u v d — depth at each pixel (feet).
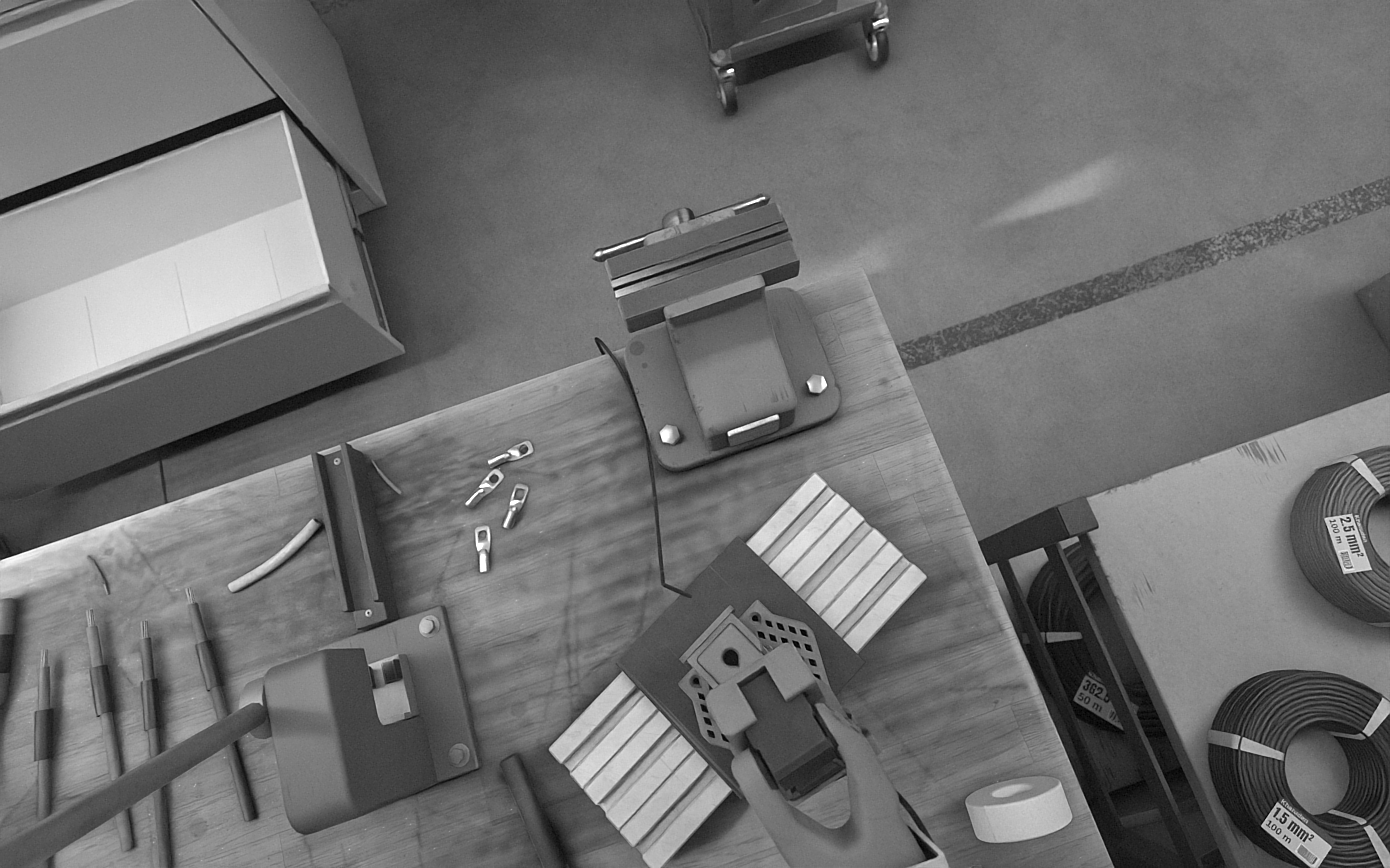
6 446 4.640
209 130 5.897
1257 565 2.843
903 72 5.924
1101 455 5.130
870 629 1.994
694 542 2.211
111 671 2.234
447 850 2.059
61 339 5.482
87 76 4.167
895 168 5.734
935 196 5.658
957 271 5.507
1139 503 2.924
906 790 2.020
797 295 2.322
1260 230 5.429
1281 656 2.764
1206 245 5.429
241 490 2.340
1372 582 2.644
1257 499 2.899
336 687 1.725
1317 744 2.689
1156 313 5.337
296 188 5.522
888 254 5.574
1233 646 2.783
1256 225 5.439
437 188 5.952
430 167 6.001
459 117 6.093
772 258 1.957
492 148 6.005
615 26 6.200
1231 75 5.733
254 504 2.326
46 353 5.463
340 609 2.232
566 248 5.756
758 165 5.816
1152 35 5.857
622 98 6.035
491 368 5.567
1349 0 5.817
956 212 5.617
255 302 5.450
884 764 2.039
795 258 1.952
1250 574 2.837
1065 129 5.718
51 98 4.206
